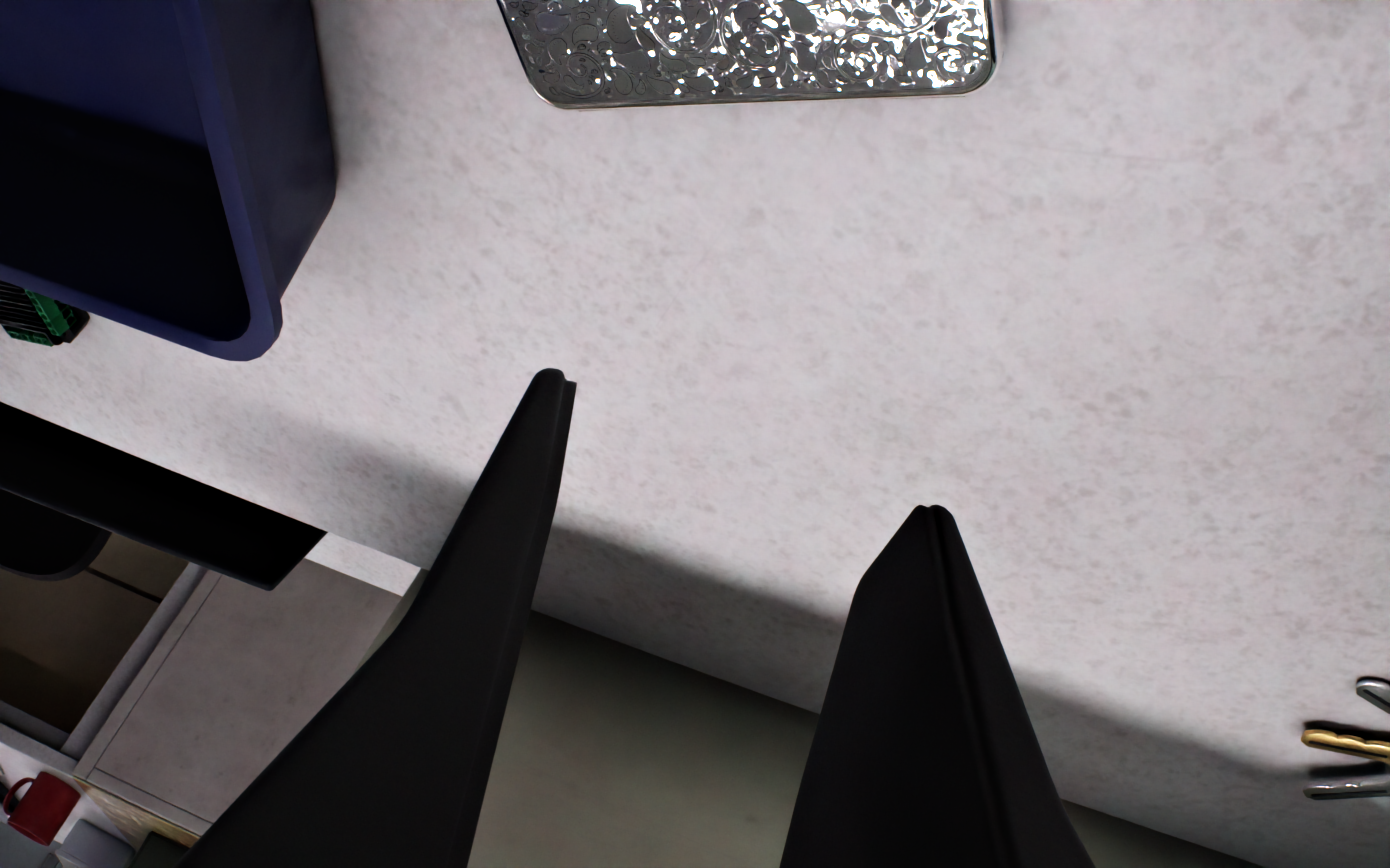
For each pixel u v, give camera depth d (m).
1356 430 0.245
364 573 1.053
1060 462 0.286
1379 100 0.191
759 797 0.415
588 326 0.310
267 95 0.245
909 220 0.248
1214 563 0.293
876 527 0.331
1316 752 0.337
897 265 0.259
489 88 0.261
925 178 0.239
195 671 1.898
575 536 0.390
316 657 1.937
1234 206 0.217
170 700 1.862
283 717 1.866
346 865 0.054
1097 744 0.375
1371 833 0.360
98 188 0.311
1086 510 0.295
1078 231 0.235
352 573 1.062
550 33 0.231
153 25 0.276
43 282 0.293
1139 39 0.200
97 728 1.858
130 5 0.274
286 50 0.248
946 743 0.081
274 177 0.259
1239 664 0.319
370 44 0.262
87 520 0.513
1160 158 0.216
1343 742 0.322
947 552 0.092
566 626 0.457
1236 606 0.302
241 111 0.236
